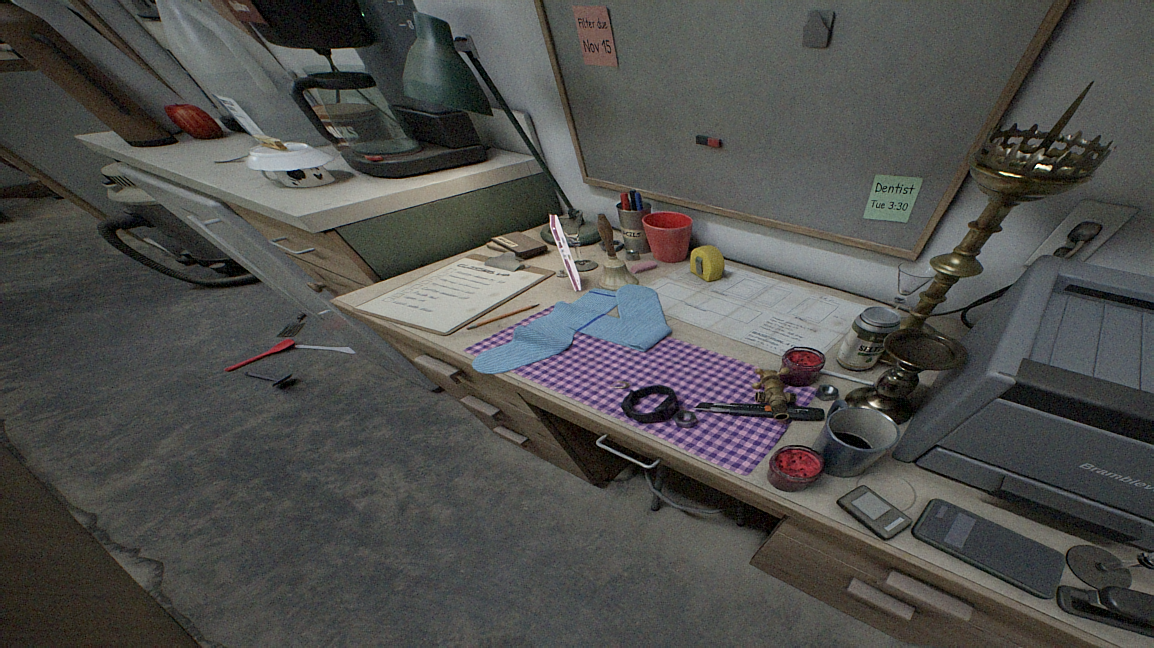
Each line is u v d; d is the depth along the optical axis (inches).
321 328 70.39
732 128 25.56
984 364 14.58
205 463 50.74
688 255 35.01
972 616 20.82
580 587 41.81
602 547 44.83
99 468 49.77
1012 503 18.86
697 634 39.13
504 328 26.97
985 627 21.31
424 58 22.00
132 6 51.86
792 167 25.80
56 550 38.68
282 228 30.53
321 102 43.15
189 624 38.38
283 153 26.69
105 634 32.66
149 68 55.96
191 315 71.81
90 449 51.65
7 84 60.41
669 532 46.29
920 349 18.36
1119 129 18.04
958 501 18.84
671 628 39.42
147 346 65.71
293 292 45.51
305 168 27.30
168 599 39.82
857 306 30.13
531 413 30.58
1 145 68.81
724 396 23.00
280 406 57.67
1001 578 16.16
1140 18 15.43
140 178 35.53
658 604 40.91
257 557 42.91
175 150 33.35
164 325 69.61
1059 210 21.45
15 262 82.27
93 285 77.40
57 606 32.71
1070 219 21.39
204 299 75.33
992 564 16.36
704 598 41.44
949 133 20.68
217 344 66.59
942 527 17.43
